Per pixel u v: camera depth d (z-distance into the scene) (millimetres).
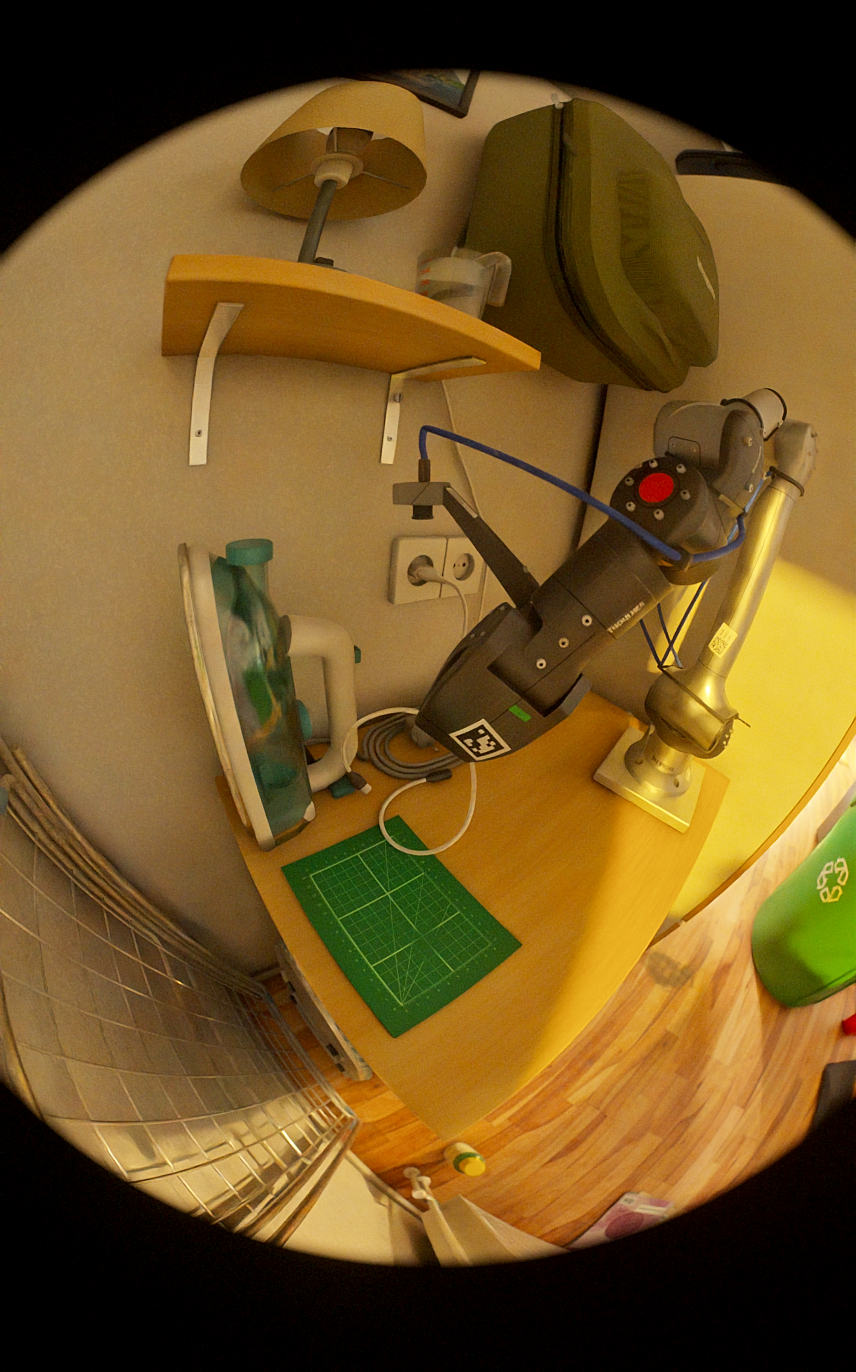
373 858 313
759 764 421
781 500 246
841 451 215
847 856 504
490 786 417
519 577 261
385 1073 146
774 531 263
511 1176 226
